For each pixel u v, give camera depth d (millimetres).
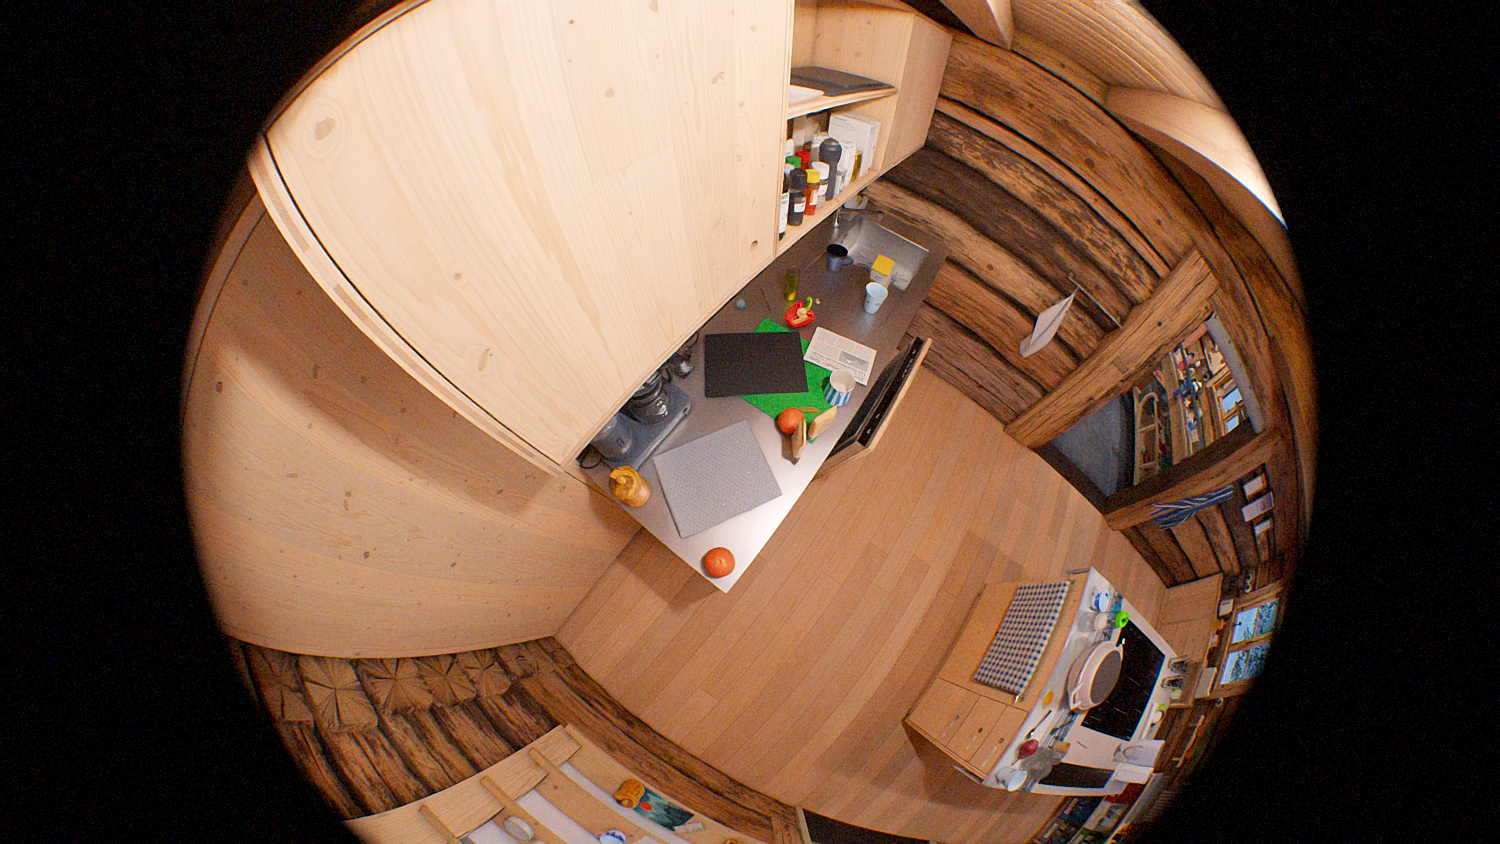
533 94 153
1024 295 1364
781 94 368
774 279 1337
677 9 163
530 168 205
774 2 211
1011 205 1090
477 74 101
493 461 678
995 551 1718
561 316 347
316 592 228
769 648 1553
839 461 1330
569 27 120
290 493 181
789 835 795
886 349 1199
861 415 1298
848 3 422
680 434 1060
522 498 837
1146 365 930
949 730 926
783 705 1411
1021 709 689
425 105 86
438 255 182
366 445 346
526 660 1126
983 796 928
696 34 205
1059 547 1683
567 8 101
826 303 1285
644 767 955
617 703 1361
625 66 192
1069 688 575
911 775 1135
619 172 286
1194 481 832
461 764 373
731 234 525
